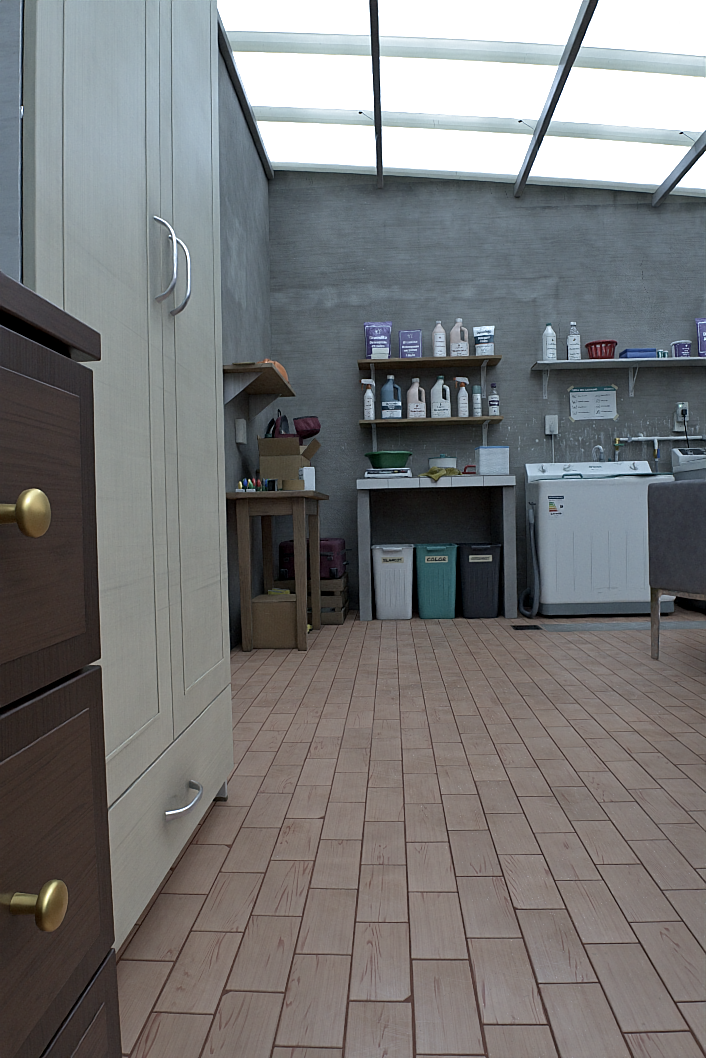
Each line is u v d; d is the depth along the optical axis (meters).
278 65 3.345
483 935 0.956
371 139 3.952
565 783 1.499
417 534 4.412
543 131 3.568
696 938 0.925
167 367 1.082
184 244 1.183
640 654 2.826
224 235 3.203
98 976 0.470
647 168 3.994
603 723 1.918
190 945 0.946
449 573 3.925
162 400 1.055
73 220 0.756
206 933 0.975
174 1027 0.785
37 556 0.407
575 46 2.884
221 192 3.148
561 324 4.333
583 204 4.312
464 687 2.375
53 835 0.414
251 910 1.036
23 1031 0.368
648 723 1.903
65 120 0.731
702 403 4.290
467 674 2.567
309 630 3.585
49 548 0.422
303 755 1.728
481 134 3.856
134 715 0.910
